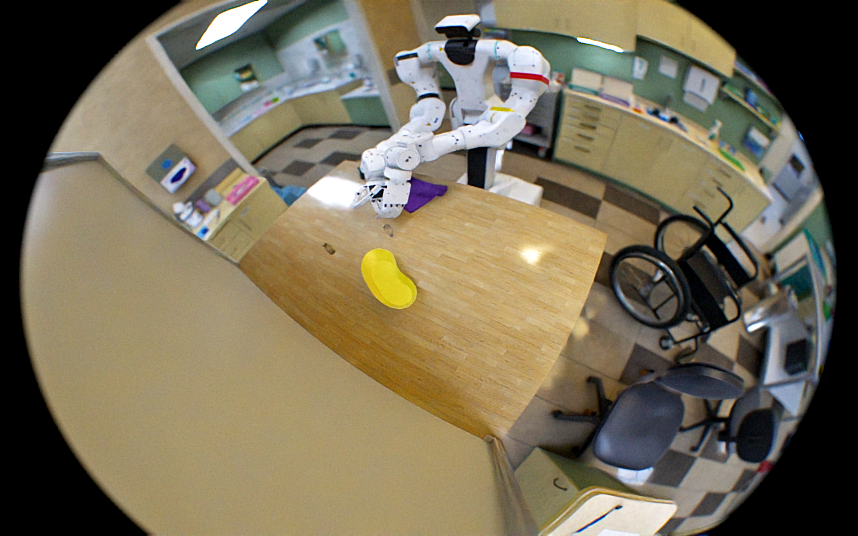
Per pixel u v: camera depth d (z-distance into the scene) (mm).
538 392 1196
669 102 844
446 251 796
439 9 1617
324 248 893
